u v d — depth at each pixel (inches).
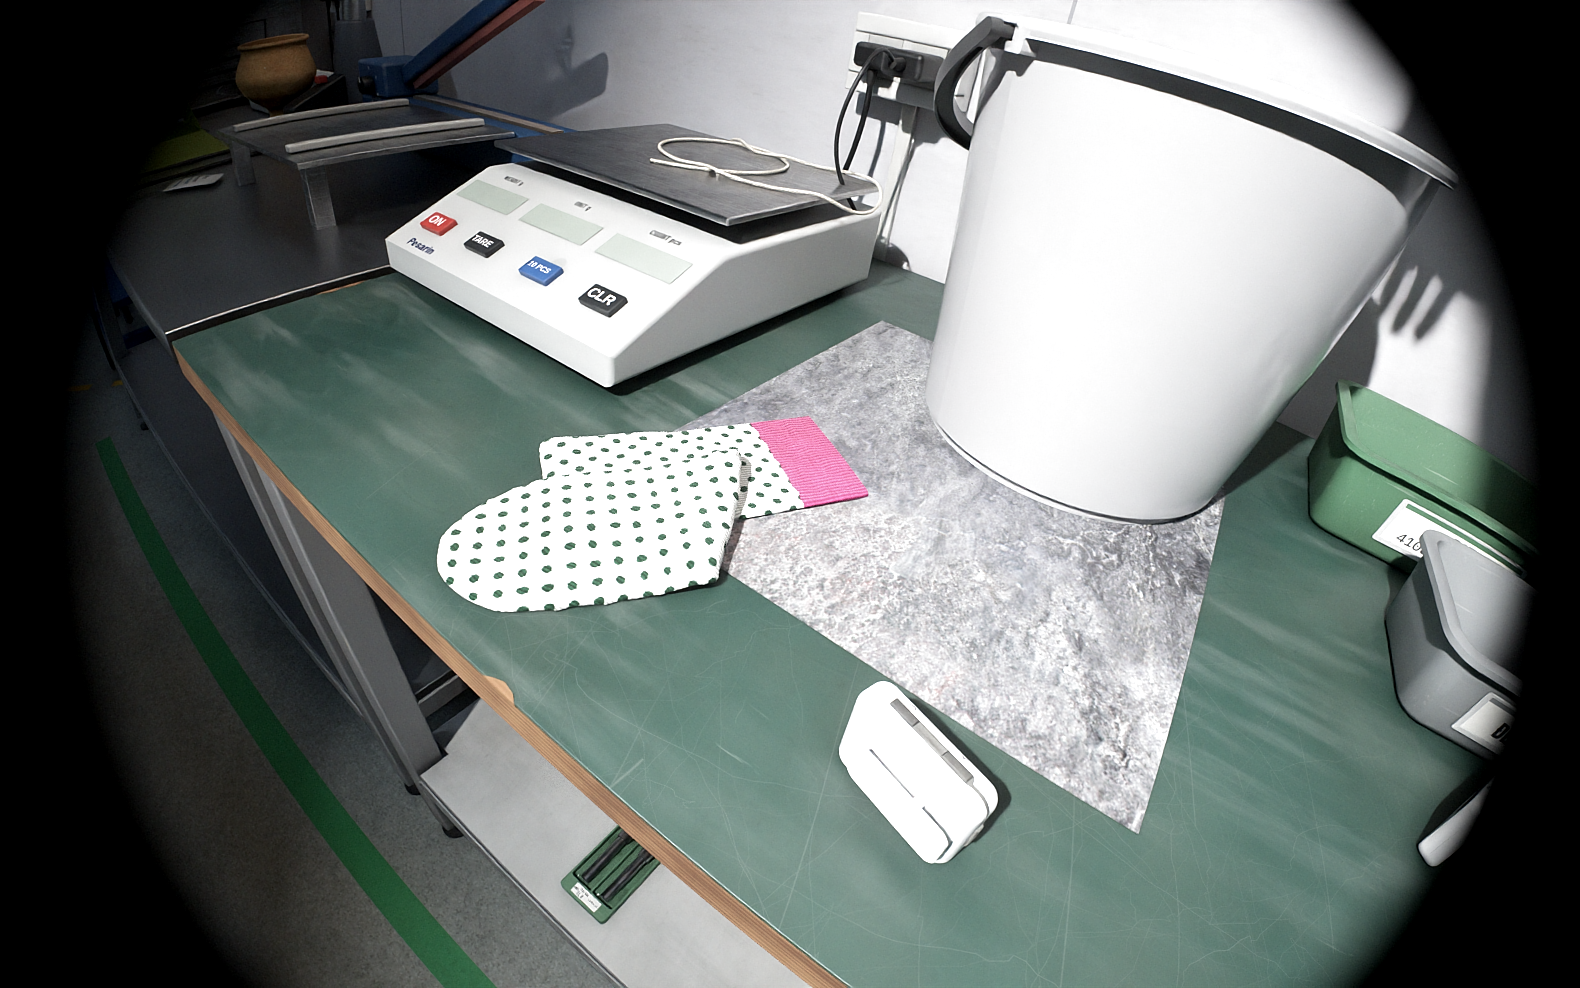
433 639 10.85
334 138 22.74
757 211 17.79
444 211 19.94
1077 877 8.76
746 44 27.28
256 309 18.13
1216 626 13.22
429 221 19.36
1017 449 15.06
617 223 18.45
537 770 31.25
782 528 13.58
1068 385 13.45
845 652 11.35
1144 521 15.55
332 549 21.02
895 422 17.62
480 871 34.47
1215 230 10.41
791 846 8.63
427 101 32.04
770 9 25.87
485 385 16.16
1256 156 9.45
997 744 10.31
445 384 15.95
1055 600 13.11
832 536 13.62
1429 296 17.64
